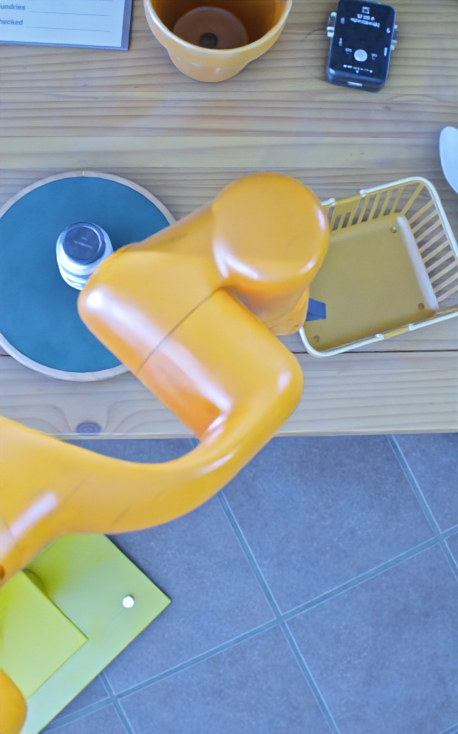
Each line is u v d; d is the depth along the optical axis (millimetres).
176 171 1098
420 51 1144
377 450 1829
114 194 1060
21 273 1038
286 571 1775
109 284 616
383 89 1132
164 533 1778
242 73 1126
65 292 1036
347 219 1097
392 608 1770
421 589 1780
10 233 1046
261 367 607
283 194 631
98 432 1035
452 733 1727
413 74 1138
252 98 1121
